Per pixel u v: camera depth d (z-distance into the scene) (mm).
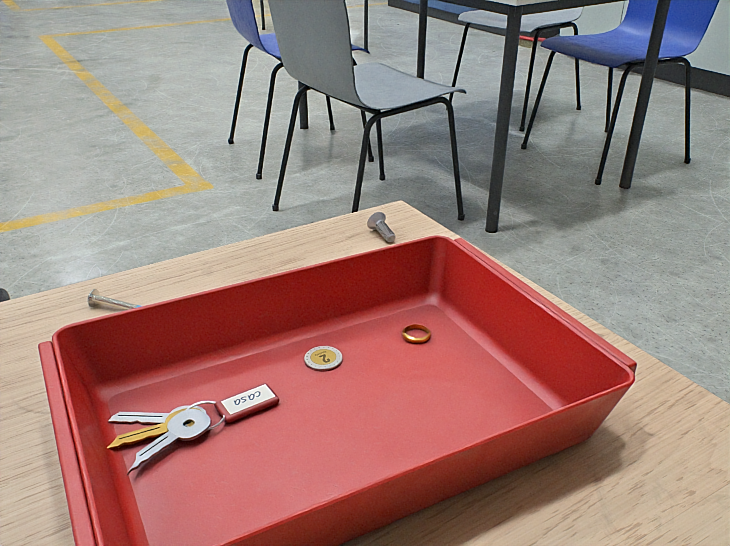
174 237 2256
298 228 651
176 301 450
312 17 1913
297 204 2481
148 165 2807
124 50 4586
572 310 530
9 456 398
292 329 491
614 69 4160
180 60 4356
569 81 3929
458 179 2286
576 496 373
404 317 514
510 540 348
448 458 330
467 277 506
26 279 2023
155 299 543
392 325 505
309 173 2736
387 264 515
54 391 370
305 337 491
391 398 435
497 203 2232
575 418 371
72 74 4044
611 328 1809
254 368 461
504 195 2551
